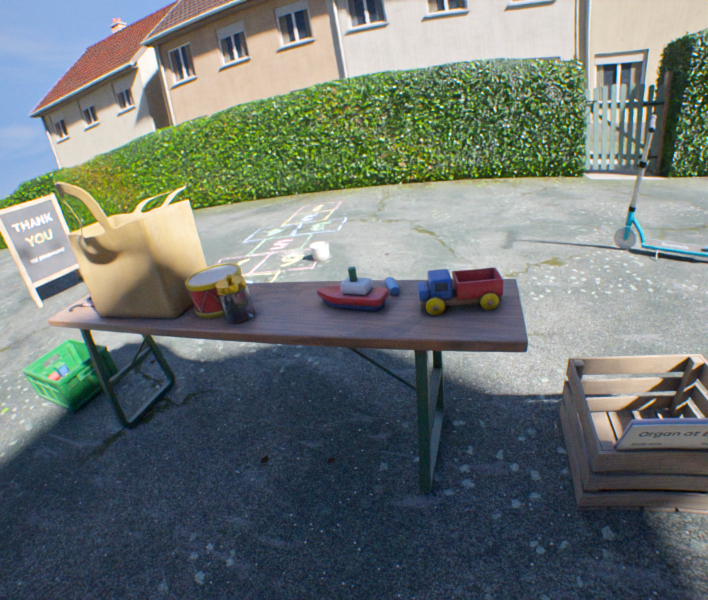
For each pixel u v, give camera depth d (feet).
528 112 12.839
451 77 13.157
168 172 19.044
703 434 1.769
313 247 8.537
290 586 2.275
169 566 2.454
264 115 16.020
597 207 9.402
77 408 4.470
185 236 3.153
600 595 1.841
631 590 1.827
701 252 5.413
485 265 6.849
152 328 2.972
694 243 6.304
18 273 15.222
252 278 8.137
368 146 15.401
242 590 2.263
